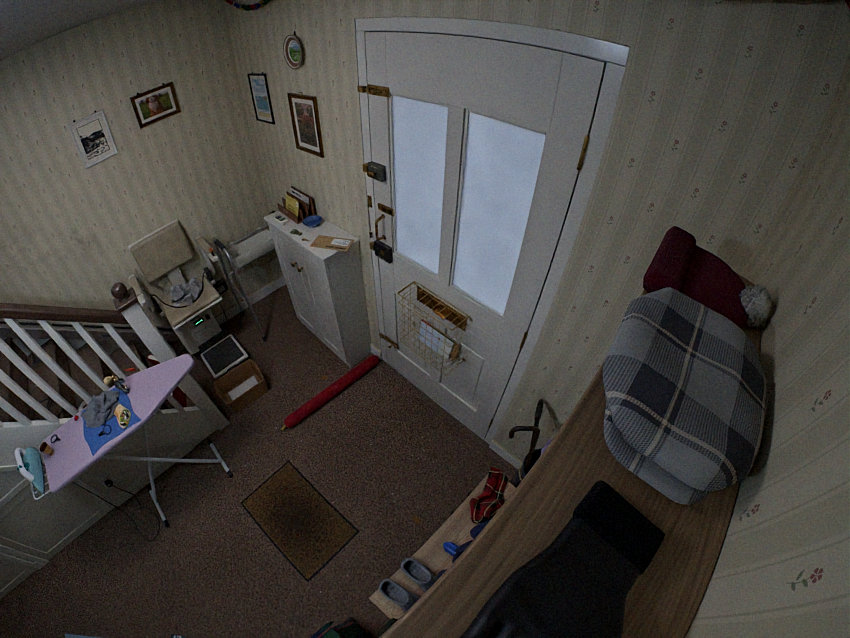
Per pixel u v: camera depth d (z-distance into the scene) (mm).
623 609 188
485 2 714
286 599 1485
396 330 2163
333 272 1866
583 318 1120
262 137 2008
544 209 1007
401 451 2097
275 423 2202
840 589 78
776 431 245
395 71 1065
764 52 369
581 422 319
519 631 185
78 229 1543
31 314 939
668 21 472
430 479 1978
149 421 1676
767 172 499
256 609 1429
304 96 1453
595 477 281
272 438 2129
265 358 2557
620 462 271
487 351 1619
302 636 1359
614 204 833
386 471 2010
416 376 2319
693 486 229
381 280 1949
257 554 1637
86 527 1538
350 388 2398
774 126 438
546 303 1210
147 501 1758
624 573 209
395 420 2240
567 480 281
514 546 246
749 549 183
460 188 1205
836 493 125
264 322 2802
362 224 1764
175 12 1275
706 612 177
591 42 621
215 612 1384
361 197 1637
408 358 2276
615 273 943
